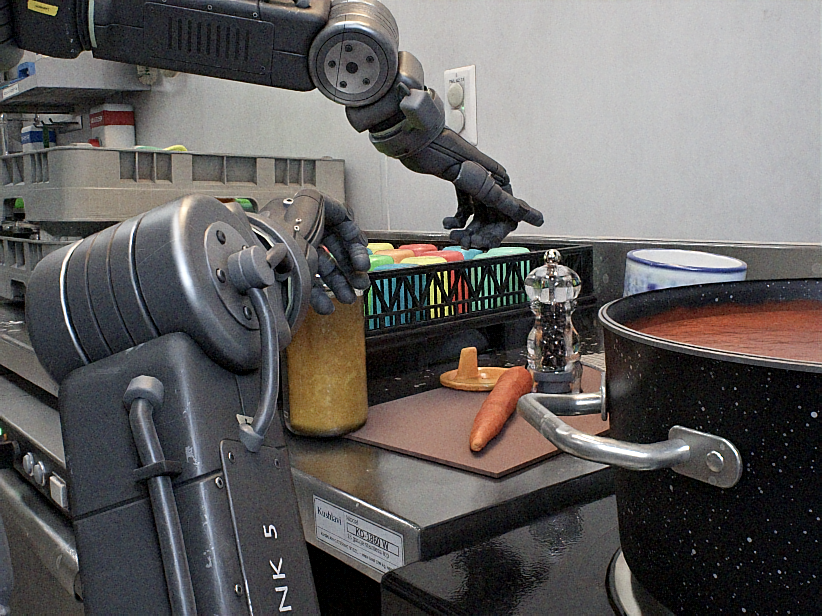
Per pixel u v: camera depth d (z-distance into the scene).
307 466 0.580
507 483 0.533
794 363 0.278
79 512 0.279
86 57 2.146
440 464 0.574
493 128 1.266
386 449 0.612
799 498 0.286
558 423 0.329
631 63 1.063
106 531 0.274
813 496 0.283
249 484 0.288
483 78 1.271
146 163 1.315
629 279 0.648
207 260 0.297
